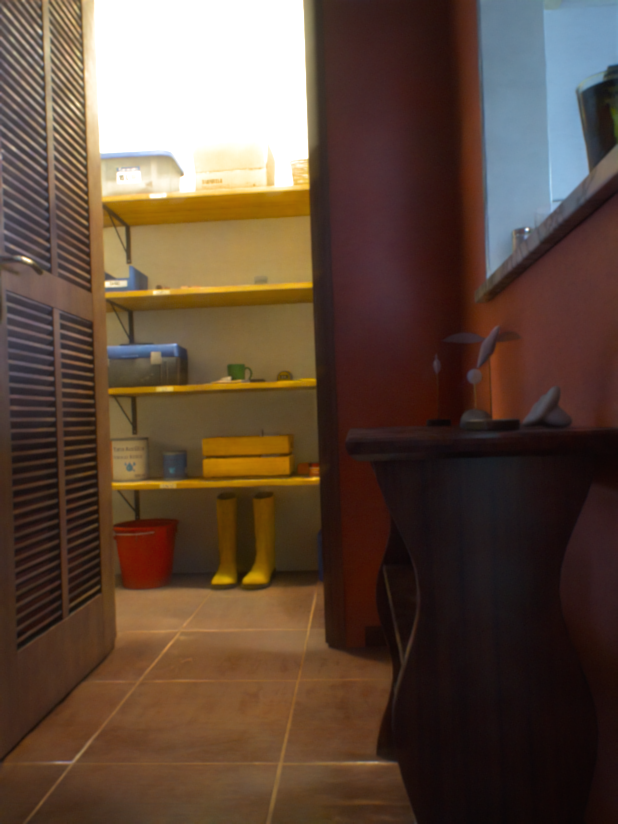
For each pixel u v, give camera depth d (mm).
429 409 2022
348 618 2036
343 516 2039
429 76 2029
